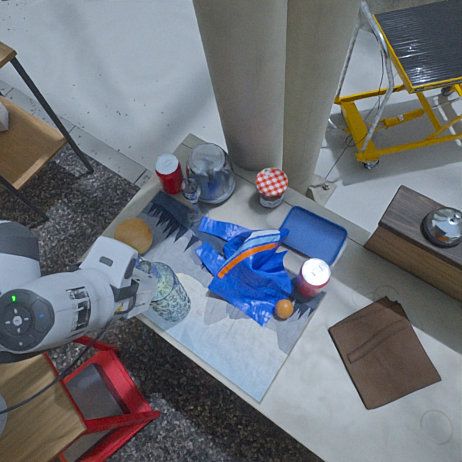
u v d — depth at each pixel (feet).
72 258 6.657
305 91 3.966
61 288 1.456
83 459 4.950
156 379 5.771
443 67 5.196
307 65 3.657
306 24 3.275
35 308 1.359
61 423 3.008
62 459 4.965
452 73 5.141
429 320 3.030
